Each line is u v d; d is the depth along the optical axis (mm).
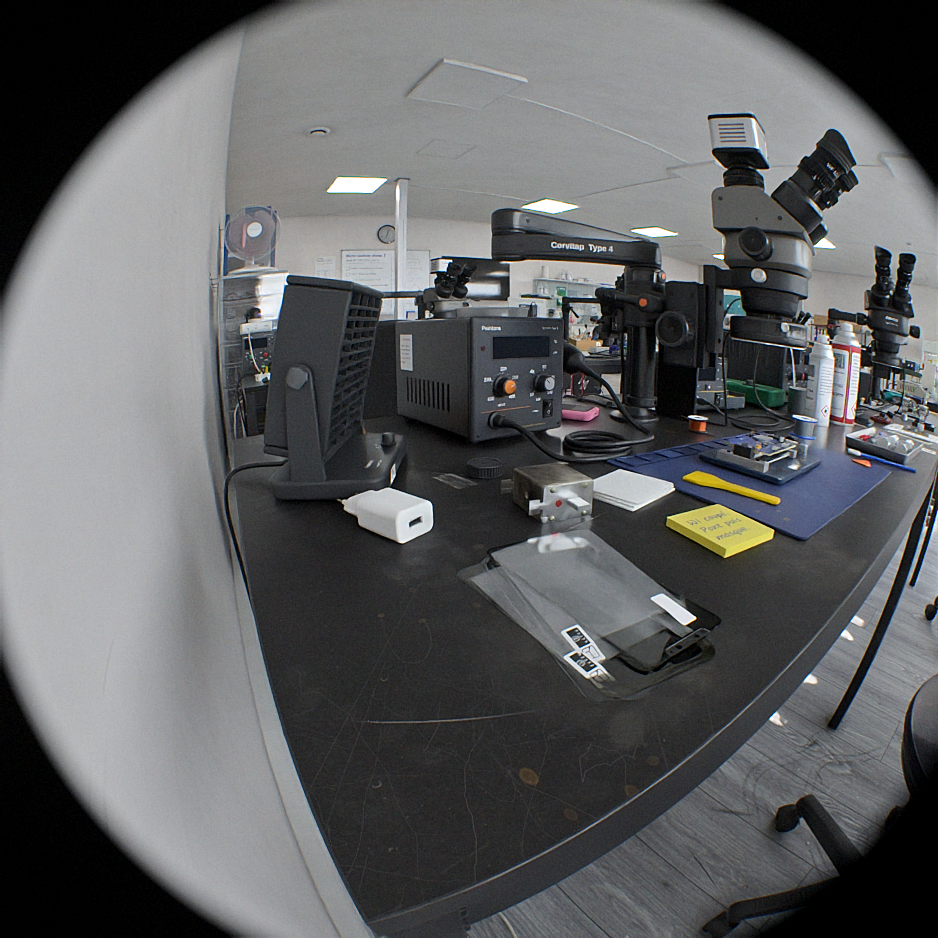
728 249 415
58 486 161
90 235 189
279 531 334
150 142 291
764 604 238
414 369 635
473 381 531
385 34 1564
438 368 585
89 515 205
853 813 588
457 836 118
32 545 121
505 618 240
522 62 1980
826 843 485
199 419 1107
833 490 410
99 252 216
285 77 1824
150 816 141
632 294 532
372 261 6268
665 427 682
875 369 916
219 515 1380
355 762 146
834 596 236
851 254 5243
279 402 364
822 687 1014
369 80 2101
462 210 6143
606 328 2010
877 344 839
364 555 304
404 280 4845
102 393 253
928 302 5280
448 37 1666
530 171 4295
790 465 467
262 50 1436
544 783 140
